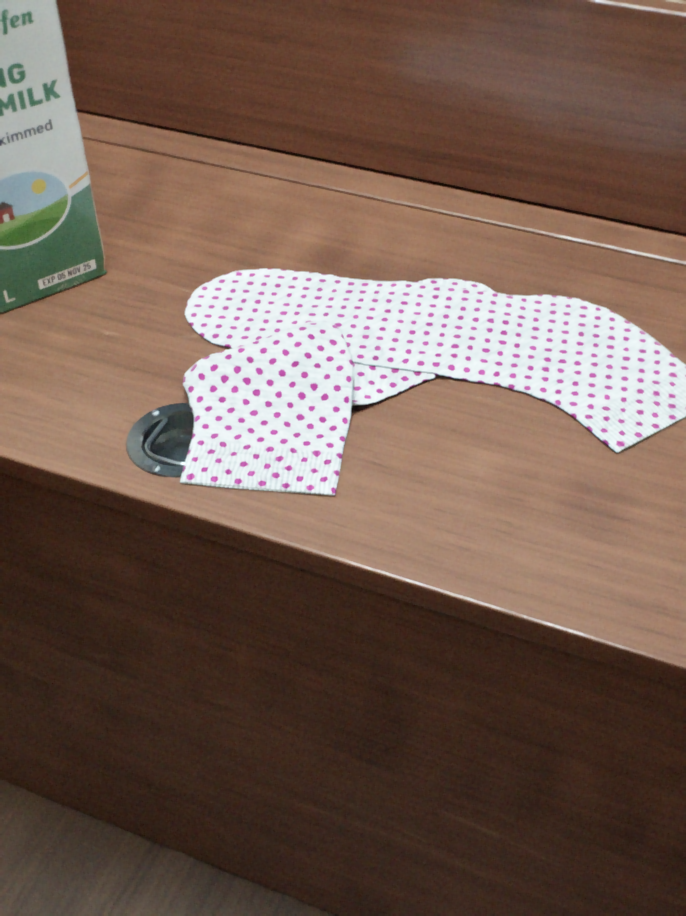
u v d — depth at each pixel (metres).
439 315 0.673
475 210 0.759
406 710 0.630
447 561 0.549
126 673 0.729
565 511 0.570
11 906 0.864
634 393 0.626
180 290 0.703
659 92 0.680
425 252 0.727
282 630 0.625
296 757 0.715
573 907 0.705
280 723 0.694
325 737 0.684
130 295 0.700
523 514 0.569
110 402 0.632
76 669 0.753
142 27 0.791
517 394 0.631
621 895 0.672
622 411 0.616
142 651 0.702
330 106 0.775
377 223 0.750
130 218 0.759
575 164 0.733
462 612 0.540
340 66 0.752
